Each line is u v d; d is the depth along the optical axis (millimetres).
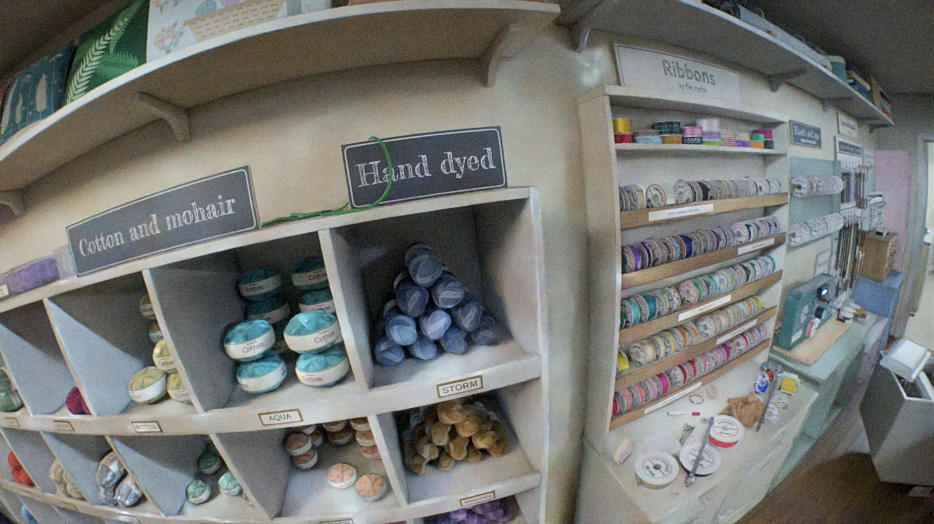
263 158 715
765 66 863
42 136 358
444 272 672
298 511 611
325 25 466
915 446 467
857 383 1235
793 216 1157
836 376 922
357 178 460
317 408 504
